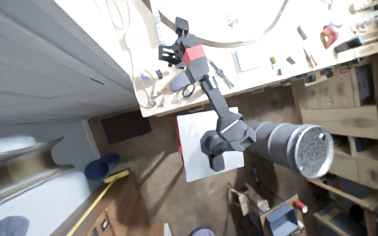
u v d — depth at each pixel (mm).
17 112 614
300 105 2078
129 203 1171
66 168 865
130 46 534
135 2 551
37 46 257
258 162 2016
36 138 845
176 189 1672
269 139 1373
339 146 1851
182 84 586
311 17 832
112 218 880
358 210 1866
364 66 1467
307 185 2323
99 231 759
